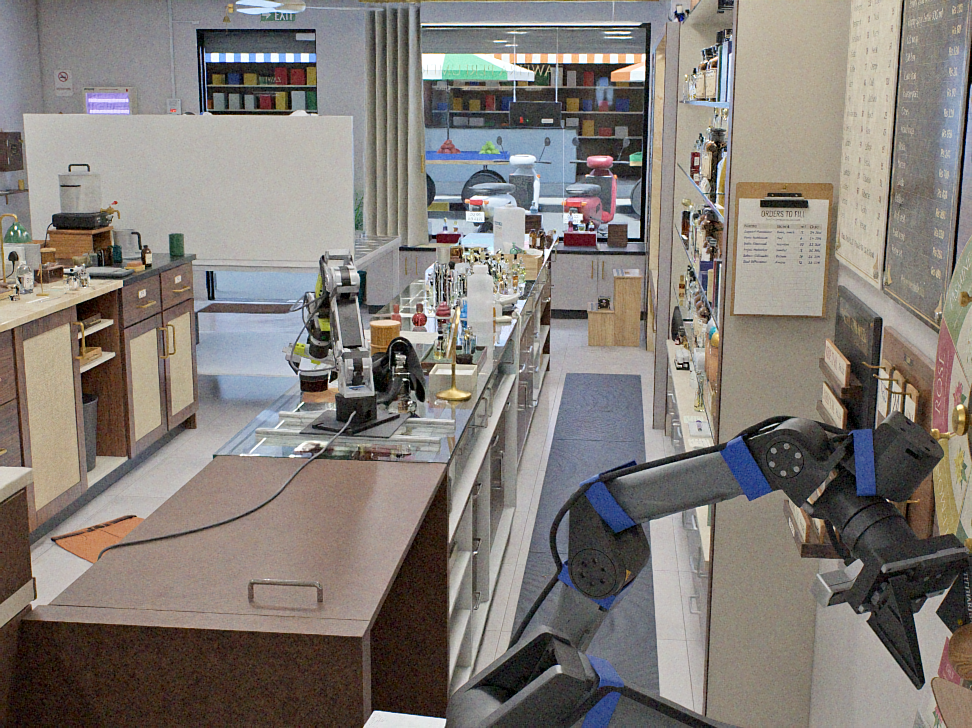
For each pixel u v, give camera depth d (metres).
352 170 6.392
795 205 2.945
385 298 9.856
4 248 5.365
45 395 4.730
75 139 6.530
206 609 2.056
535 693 0.905
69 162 6.560
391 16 9.285
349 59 10.037
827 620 3.004
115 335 5.440
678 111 6.046
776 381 3.059
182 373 6.215
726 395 3.079
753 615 3.191
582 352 8.492
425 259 9.756
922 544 1.151
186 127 6.444
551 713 0.910
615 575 1.320
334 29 10.000
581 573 1.344
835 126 2.918
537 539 4.871
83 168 6.558
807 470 1.202
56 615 2.029
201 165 6.476
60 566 4.575
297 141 6.388
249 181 6.463
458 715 0.952
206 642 1.987
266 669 1.986
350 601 2.092
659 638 3.992
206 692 2.005
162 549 2.327
